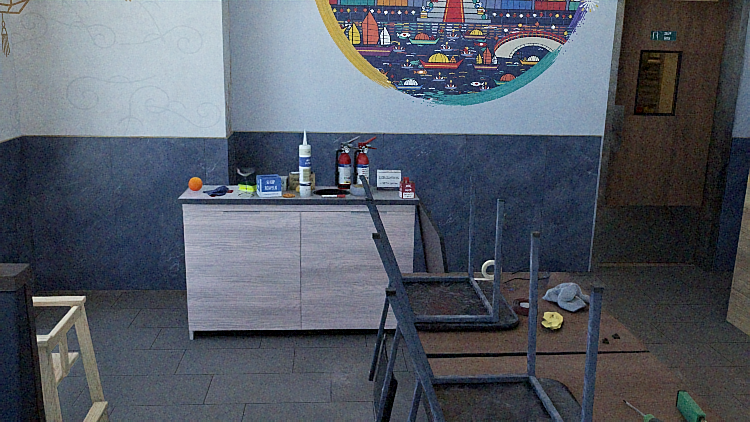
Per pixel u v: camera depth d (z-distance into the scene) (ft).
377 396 8.183
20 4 13.795
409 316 5.934
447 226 16.763
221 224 12.329
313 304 12.830
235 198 12.192
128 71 14.263
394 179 13.090
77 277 15.208
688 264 18.082
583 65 16.092
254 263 12.551
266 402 10.696
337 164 13.045
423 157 16.302
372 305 12.923
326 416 10.333
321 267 12.666
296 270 12.644
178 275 15.369
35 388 6.395
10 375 6.049
